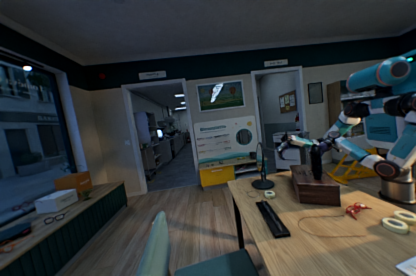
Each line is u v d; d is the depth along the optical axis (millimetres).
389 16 2455
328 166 2969
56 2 1444
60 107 2186
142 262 426
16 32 1636
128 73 2642
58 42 2004
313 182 690
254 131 2917
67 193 1699
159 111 7033
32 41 1790
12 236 1161
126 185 2796
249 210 711
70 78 2260
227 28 2194
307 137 2379
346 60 3022
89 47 2199
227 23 2084
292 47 2892
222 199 2238
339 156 2970
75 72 2372
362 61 3058
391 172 694
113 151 2724
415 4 2232
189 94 2774
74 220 1455
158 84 2695
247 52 2816
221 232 1559
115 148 2723
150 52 2559
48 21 1649
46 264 1169
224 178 2591
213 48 2685
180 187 2925
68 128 2254
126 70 2635
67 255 1341
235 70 2821
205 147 2848
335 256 434
